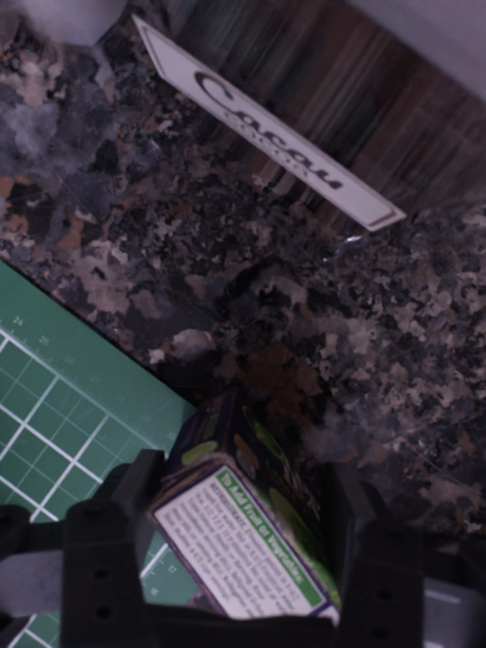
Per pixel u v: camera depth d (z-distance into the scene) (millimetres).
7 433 192
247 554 118
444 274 183
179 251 186
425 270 183
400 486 191
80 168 185
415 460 190
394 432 189
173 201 185
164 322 189
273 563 118
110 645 57
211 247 186
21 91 184
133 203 186
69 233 188
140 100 182
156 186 185
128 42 180
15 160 186
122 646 57
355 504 116
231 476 116
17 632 96
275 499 122
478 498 190
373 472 191
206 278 187
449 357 186
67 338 188
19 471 193
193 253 186
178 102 182
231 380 190
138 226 186
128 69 181
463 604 92
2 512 96
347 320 186
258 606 119
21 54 182
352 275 185
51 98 183
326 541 134
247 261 186
